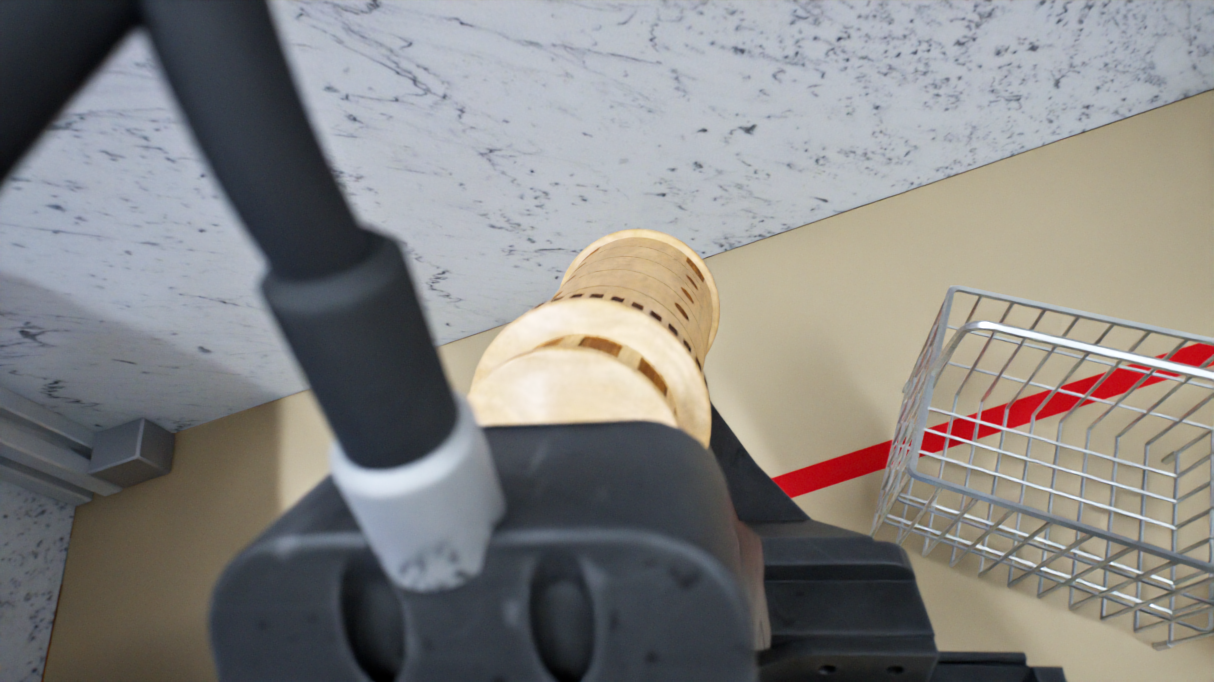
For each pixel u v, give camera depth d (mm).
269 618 57
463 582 54
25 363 456
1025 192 534
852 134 485
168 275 427
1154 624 343
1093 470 418
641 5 363
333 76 350
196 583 487
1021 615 385
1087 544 398
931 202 545
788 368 491
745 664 54
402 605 55
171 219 394
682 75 406
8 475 484
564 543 53
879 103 468
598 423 75
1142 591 381
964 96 485
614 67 389
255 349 504
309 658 58
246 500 515
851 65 434
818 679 128
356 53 343
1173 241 489
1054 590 357
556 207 466
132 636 475
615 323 141
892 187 548
